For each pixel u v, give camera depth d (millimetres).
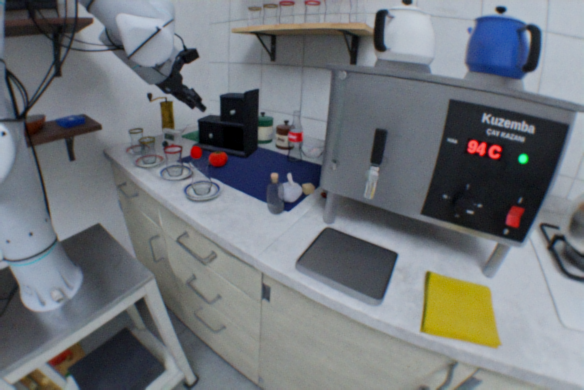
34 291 324
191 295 744
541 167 238
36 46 608
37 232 334
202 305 712
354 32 696
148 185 653
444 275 350
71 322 325
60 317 327
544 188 237
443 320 260
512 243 278
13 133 261
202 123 905
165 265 814
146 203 755
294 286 381
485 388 205
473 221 316
